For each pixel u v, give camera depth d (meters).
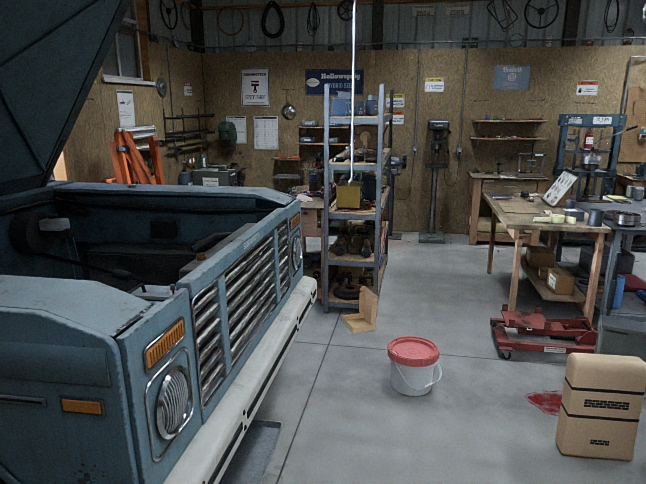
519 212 4.207
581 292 4.195
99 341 1.205
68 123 2.858
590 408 2.454
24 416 1.314
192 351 1.596
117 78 5.206
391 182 6.596
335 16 6.631
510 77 6.309
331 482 2.380
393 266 5.559
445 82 6.467
